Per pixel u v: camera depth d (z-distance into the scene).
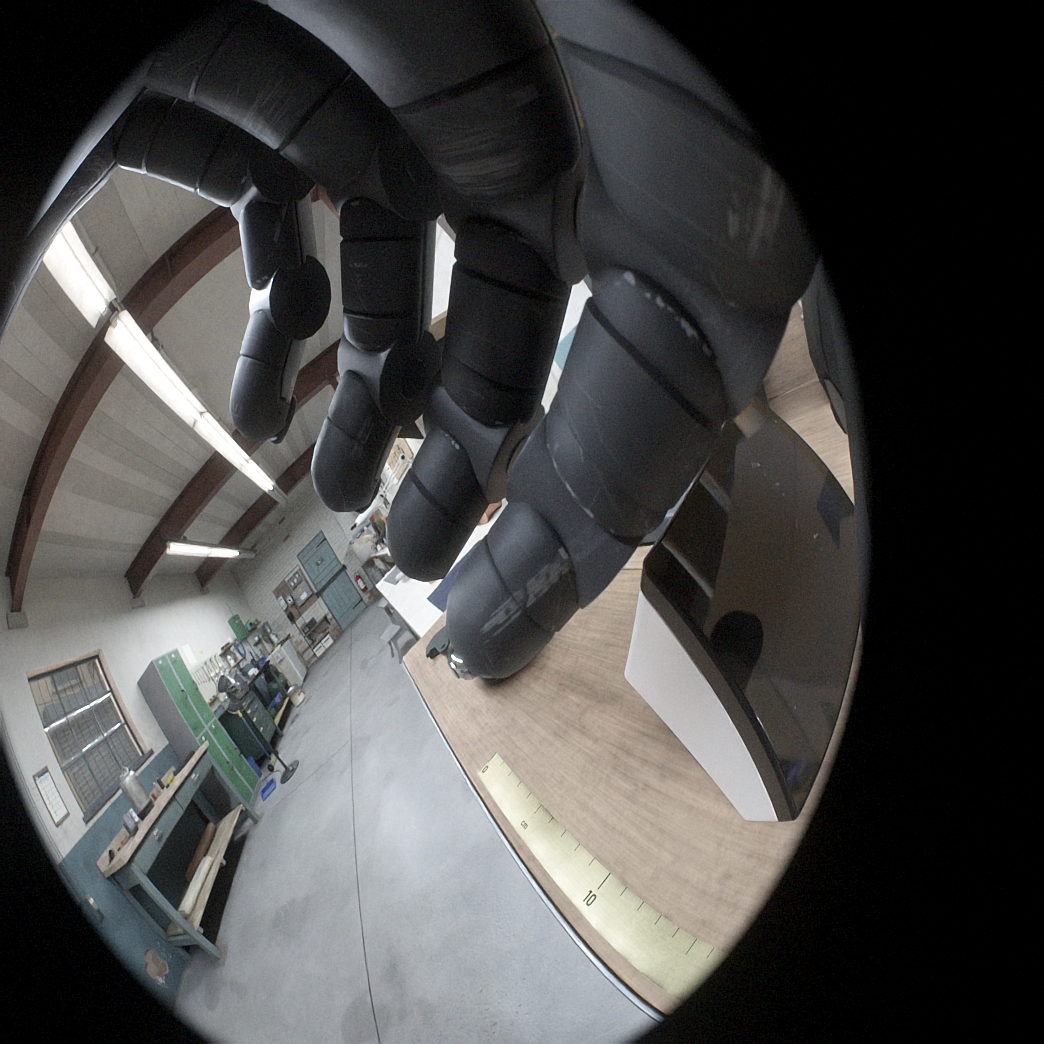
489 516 1.006
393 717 2.167
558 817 0.090
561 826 0.085
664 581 0.056
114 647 1.772
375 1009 0.315
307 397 3.360
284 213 0.054
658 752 0.073
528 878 0.076
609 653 0.137
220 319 1.746
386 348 0.069
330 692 3.929
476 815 0.967
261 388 0.071
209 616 4.506
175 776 1.576
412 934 0.604
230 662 4.262
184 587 4.063
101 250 0.444
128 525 2.104
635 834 0.057
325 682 4.588
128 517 2.042
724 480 0.052
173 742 1.992
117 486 1.664
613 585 0.173
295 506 7.259
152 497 2.307
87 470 1.179
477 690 0.213
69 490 1.020
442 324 1.004
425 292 0.066
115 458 1.482
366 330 0.067
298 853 1.331
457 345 0.058
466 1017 0.233
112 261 0.569
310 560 7.270
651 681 0.081
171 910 0.453
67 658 0.948
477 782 0.141
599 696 0.123
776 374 0.085
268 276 0.061
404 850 1.015
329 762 2.218
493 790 0.128
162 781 1.534
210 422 2.044
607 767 0.090
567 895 0.057
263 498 5.236
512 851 0.092
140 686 1.937
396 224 0.051
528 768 0.124
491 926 0.511
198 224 0.973
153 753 1.645
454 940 0.521
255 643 5.736
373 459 0.084
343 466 0.081
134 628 2.288
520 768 0.128
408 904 0.740
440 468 0.072
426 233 0.056
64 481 0.927
